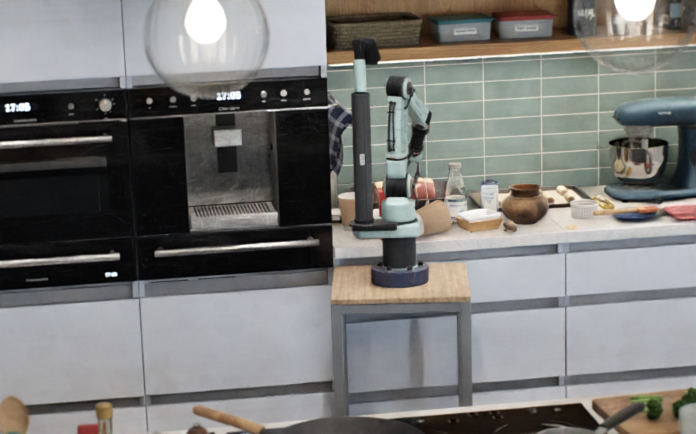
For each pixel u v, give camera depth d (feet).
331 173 20.033
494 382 19.316
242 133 18.420
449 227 18.917
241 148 18.705
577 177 20.802
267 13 17.901
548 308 19.063
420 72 20.244
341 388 17.533
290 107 18.150
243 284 18.652
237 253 18.409
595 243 19.132
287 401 18.849
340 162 19.108
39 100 17.756
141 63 17.825
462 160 20.549
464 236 18.801
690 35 19.639
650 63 20.625
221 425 18.800
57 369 18.399
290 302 18.611
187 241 18.302
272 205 18.693
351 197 19.325
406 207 17.583
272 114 18.329
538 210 19.065
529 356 19.143
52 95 17.765
